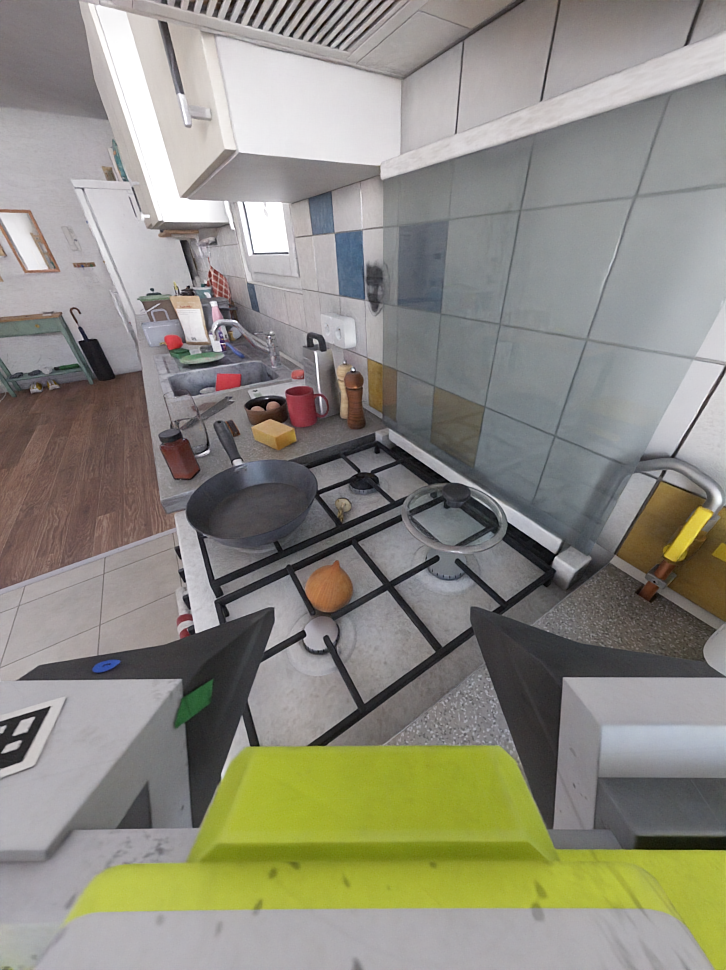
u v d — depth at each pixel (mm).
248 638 101
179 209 1491
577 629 435
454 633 473
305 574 567
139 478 2376
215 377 1506
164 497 698
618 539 505
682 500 419
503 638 96
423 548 602
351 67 526
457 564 533
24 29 2079
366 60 505
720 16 285
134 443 2824
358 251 825
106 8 1160
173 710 63
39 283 3743
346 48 481
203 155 594
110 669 73
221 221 1587
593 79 363
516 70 420
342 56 493
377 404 994
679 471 393
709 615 438
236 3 385
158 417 1045
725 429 364
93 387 4077
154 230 2758
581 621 443
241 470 701
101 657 78
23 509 2118
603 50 350
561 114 354
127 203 2606
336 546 572
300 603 521
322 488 706
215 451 855
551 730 70
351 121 558
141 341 1989
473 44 452
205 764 75
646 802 53
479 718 356
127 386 4074
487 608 505
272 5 398
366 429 935
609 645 416
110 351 4348
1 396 3893
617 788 55
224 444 744
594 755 57
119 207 2594
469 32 448
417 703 402
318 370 932
